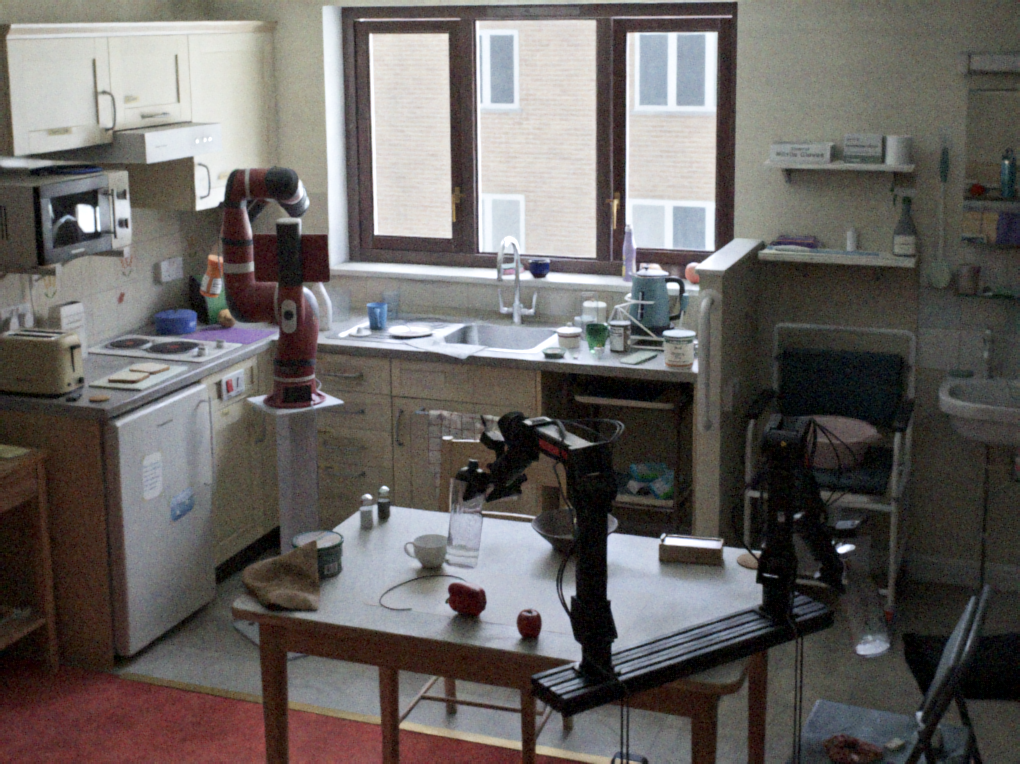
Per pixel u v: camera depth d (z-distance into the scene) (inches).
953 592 203.55
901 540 201.59
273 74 231.29
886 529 209.16
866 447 191.81
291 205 191.06
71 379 181.67
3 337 181.22
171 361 199.16
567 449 110.13
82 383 183.24
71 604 182.49
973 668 173.93
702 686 114.33
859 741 125.25
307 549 134.25
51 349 179.20
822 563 127.82
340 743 163.11
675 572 136.52
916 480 206.43
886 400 201.38
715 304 185.31
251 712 170.59
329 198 232.53
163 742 163.73
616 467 215.00
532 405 200.04
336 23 231.74
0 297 191.18
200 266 236.36
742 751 160.34
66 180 180.61
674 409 194.68
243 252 185.74
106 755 160.97
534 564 138.86
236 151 222.49
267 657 131.18
